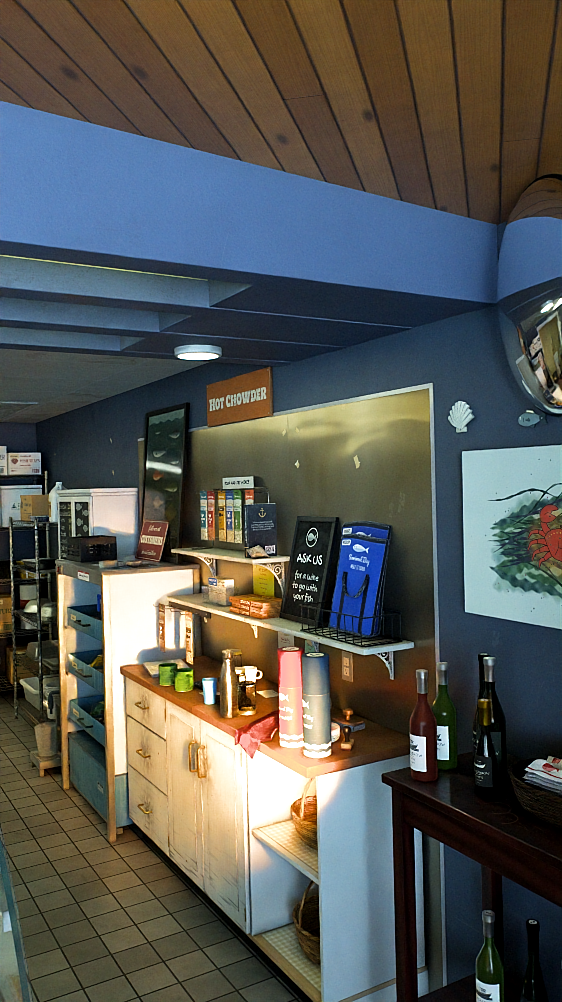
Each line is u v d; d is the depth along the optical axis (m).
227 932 3.261
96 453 5.928
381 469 2.967
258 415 3.730
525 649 2.390
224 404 4.033
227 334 2.823
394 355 2.886
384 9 1.386
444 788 2.173
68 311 2.585
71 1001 2.842
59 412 6.603
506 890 2.483
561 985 2.307
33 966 3.059
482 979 2.170
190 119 1.788
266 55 1.531
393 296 2.307
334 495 3.238
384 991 2.714
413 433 2.804
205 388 4.269
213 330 2.746
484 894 2.454
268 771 3.053
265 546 3.561
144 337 2.824
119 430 5.474
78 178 1.795
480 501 2.483
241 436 3.923
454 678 2.660
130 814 4.114
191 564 4.383
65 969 3.035
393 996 2.733
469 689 2.600
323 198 2.124
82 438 6.223
